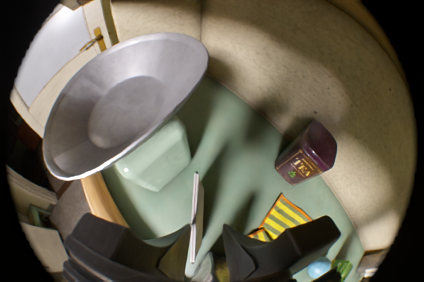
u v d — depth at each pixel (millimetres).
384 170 89
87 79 123
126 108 137
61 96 88
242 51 268
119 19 137
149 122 129
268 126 332
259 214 236
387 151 78
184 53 132
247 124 330
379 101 73
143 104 140
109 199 196
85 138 109
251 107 357
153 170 167
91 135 118
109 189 236
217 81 401
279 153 299
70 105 103
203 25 282
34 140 808
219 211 238
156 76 159
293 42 163
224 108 349
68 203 821
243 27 214
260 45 222
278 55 208
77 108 113
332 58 122
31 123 242
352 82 112
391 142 64
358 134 144
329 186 262
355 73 98
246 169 278
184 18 237
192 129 315
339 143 196
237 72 328
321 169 171
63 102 93
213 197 250
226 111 345
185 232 92
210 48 334
